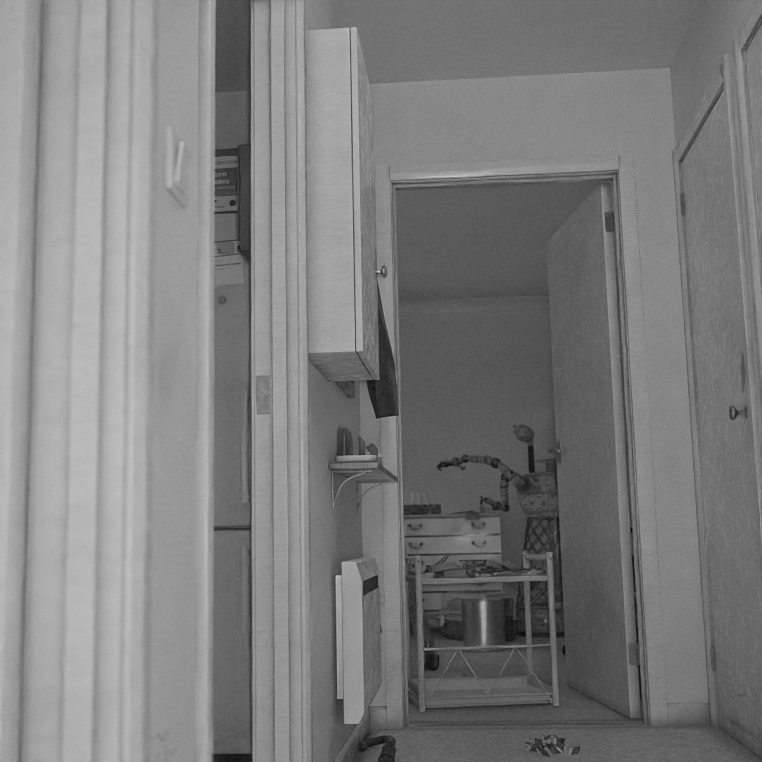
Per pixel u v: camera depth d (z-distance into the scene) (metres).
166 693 1.285
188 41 1.500
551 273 4.711
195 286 1.495
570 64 3.872
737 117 3.009
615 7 3.455
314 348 2.468
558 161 3.881
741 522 3.121
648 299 3.793
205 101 1.547
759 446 2.890
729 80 3.055
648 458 3.691
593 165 3.870
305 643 2.313
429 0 3.385
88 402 1.151
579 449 4.285
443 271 6.884
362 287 2.499
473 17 3.503
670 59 3.846
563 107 3.929
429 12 3.463
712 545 3.502
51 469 1.155
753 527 2.992
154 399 1.277
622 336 3.807
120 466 1.149
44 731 1.112
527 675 4.389
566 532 4.491
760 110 2.784
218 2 3.368
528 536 7.001
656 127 3.888
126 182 1.199
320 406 2.761
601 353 3.981
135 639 1.135
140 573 1.153
